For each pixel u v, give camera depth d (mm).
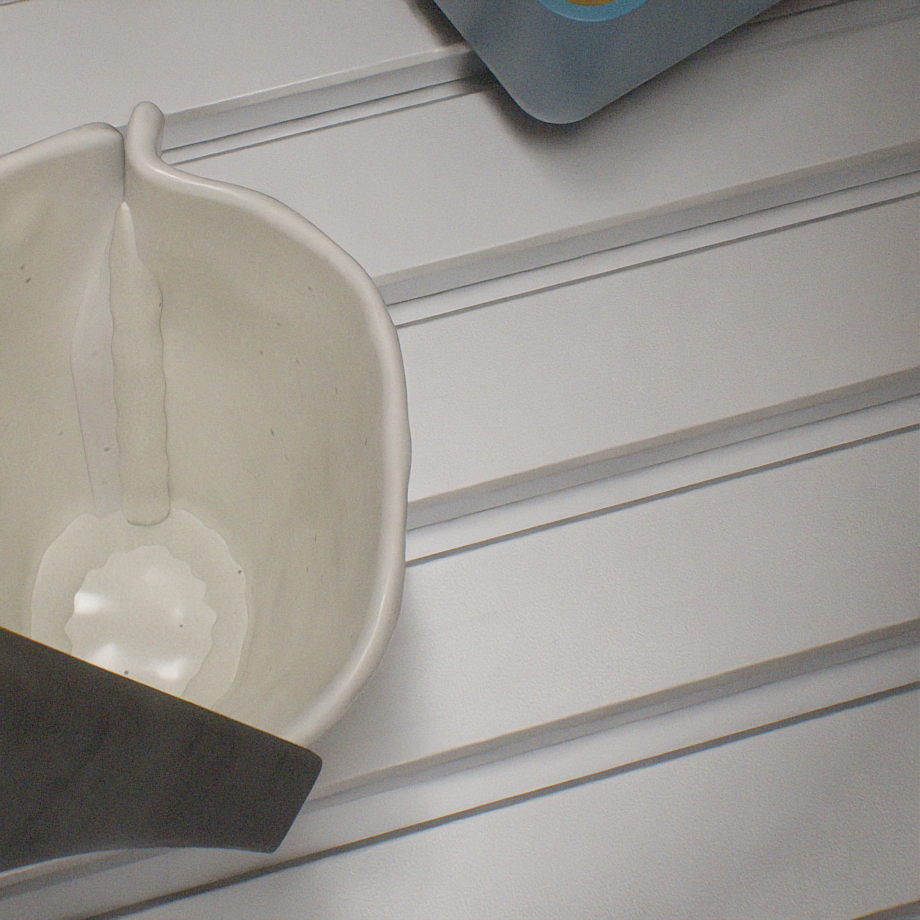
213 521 352
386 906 338
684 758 348
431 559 363
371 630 269
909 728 350
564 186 393
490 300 397
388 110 414
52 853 202
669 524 365
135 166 297
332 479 300
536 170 395
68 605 351
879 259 387
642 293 384
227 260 307
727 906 338
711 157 396
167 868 352
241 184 393
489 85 417
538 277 399
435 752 348
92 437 341
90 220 313
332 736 350
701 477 382
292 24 408
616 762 360
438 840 342
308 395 311
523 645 356
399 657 355
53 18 409
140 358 327
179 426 342
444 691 353
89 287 323
